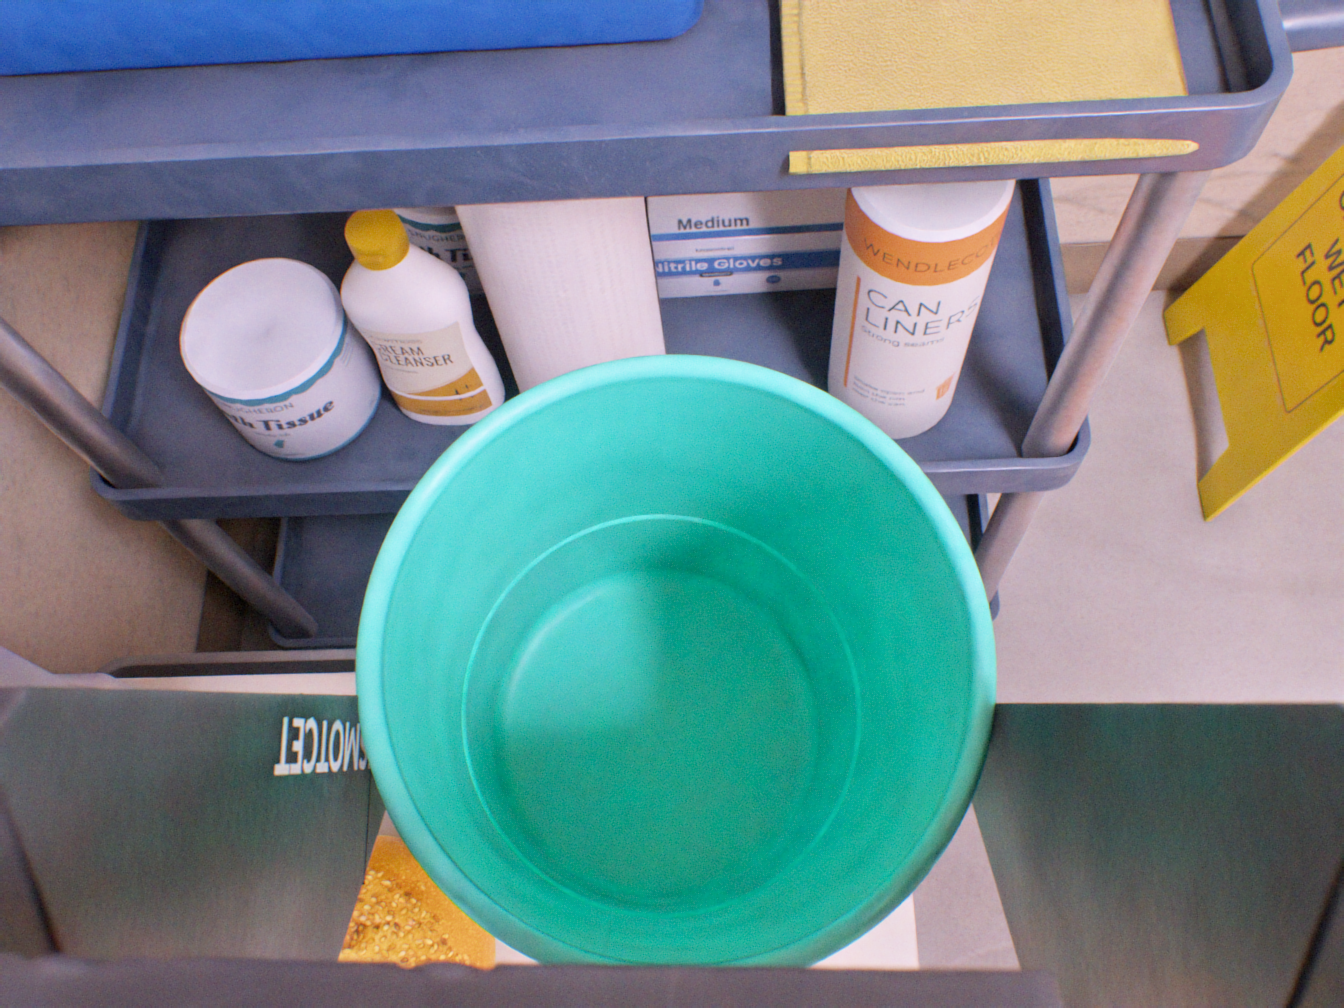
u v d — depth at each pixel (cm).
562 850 23.0
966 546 14.9
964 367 89.2
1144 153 52.8
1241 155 54.2
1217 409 140.1
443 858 13.7
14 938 7.0
